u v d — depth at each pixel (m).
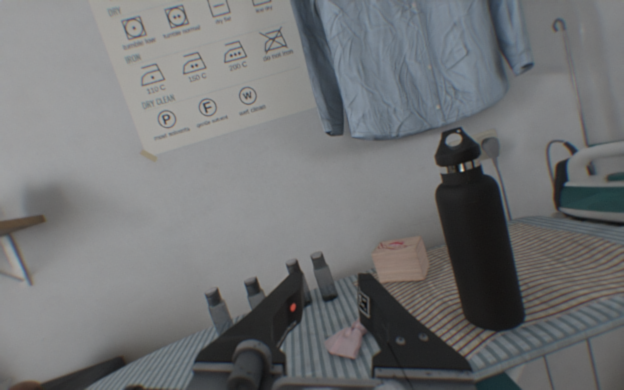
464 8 0.669
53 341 0.756
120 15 0.699
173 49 0.717
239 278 0.787
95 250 0.745
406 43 0.665
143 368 0.537
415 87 0.675
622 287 0.357
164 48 0.715
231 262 0.781
